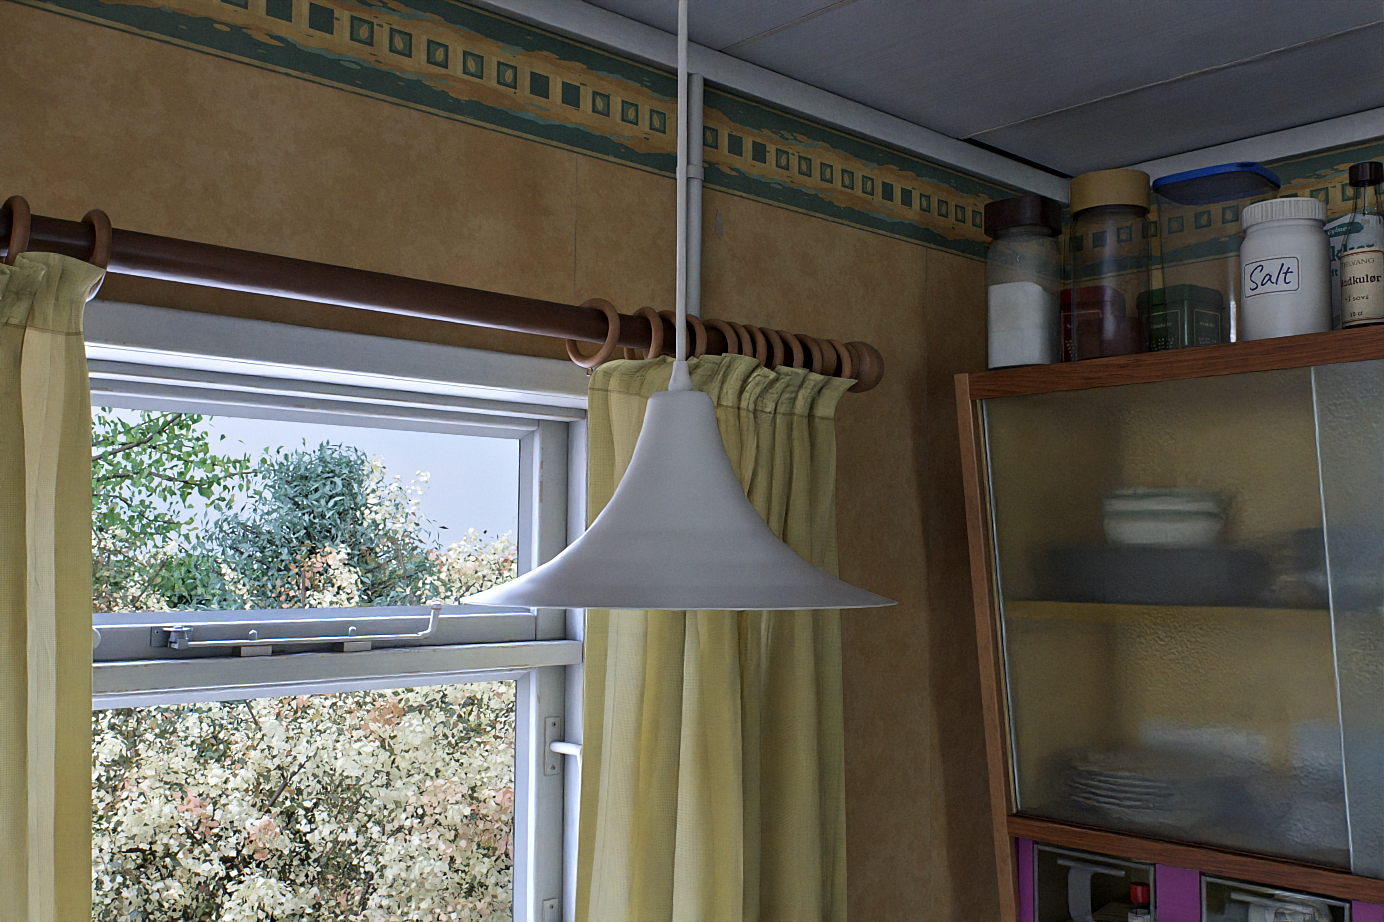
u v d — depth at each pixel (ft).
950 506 5.178
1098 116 4.986
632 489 2.557
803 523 4.052
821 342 4.178
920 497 5.050
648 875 3.615
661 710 3.648
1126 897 5.253
